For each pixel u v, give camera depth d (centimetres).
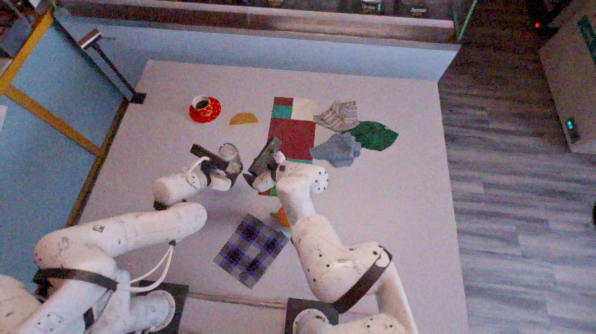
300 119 128.4
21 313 41.8
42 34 136.6
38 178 151.3
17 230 143.1
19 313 41.6
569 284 166.2
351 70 147.4
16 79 135.2
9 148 135.3
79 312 45.7
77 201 178.0
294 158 120.2
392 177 116.3
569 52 205.5
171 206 71.6
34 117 145.7
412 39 127.1
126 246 56.9
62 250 46.2
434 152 120.8
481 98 222.9
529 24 256.5
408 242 105.3
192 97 134.8
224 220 109.7
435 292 98.1
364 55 137.3
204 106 126.8
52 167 158.9
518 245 175.8
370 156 120.4
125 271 74.1
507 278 168.0
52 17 140.7
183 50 148.8
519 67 235.6
